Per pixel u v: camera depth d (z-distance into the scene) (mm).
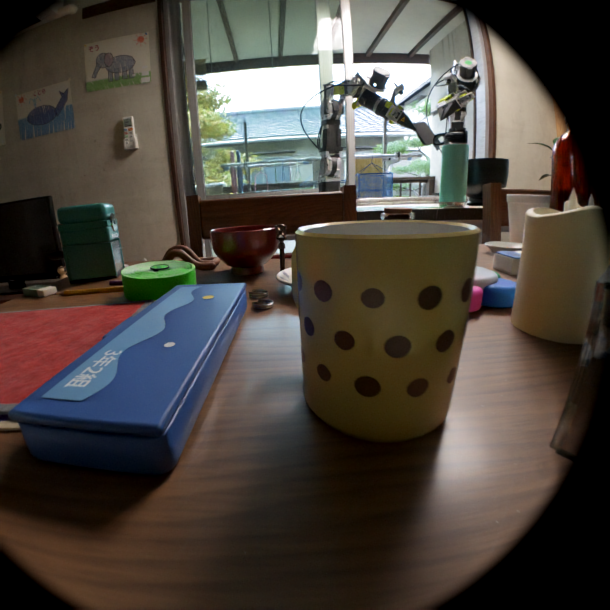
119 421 116
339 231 174
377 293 111
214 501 111
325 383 138
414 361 117
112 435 118
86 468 128
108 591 78
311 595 77
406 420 126
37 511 105
